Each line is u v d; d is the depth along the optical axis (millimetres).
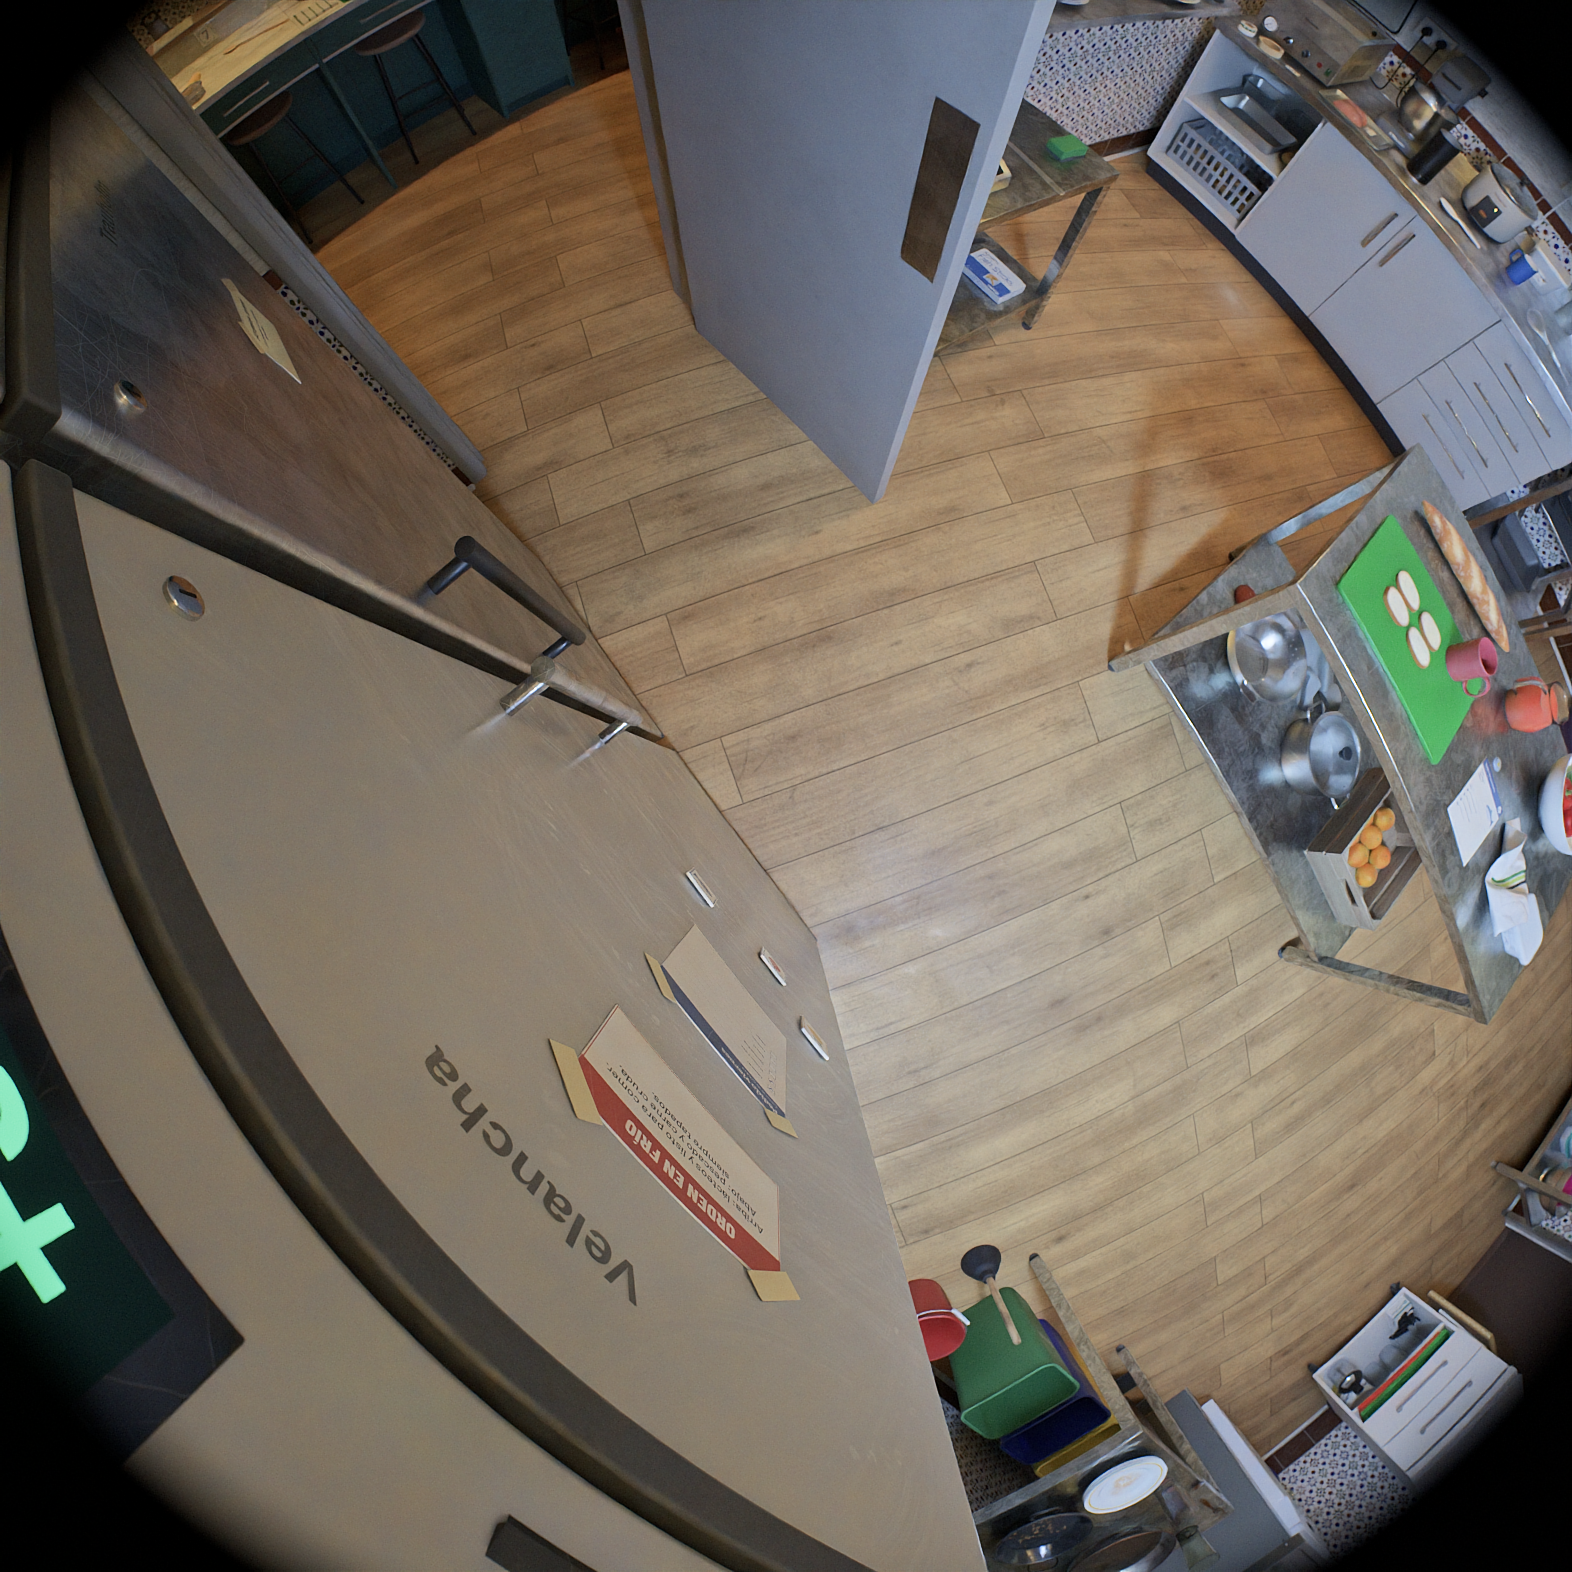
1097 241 1999
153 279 260
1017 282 1721
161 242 290
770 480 1903
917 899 1831
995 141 624
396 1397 86
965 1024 1808
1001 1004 1813
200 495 242
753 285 1424
